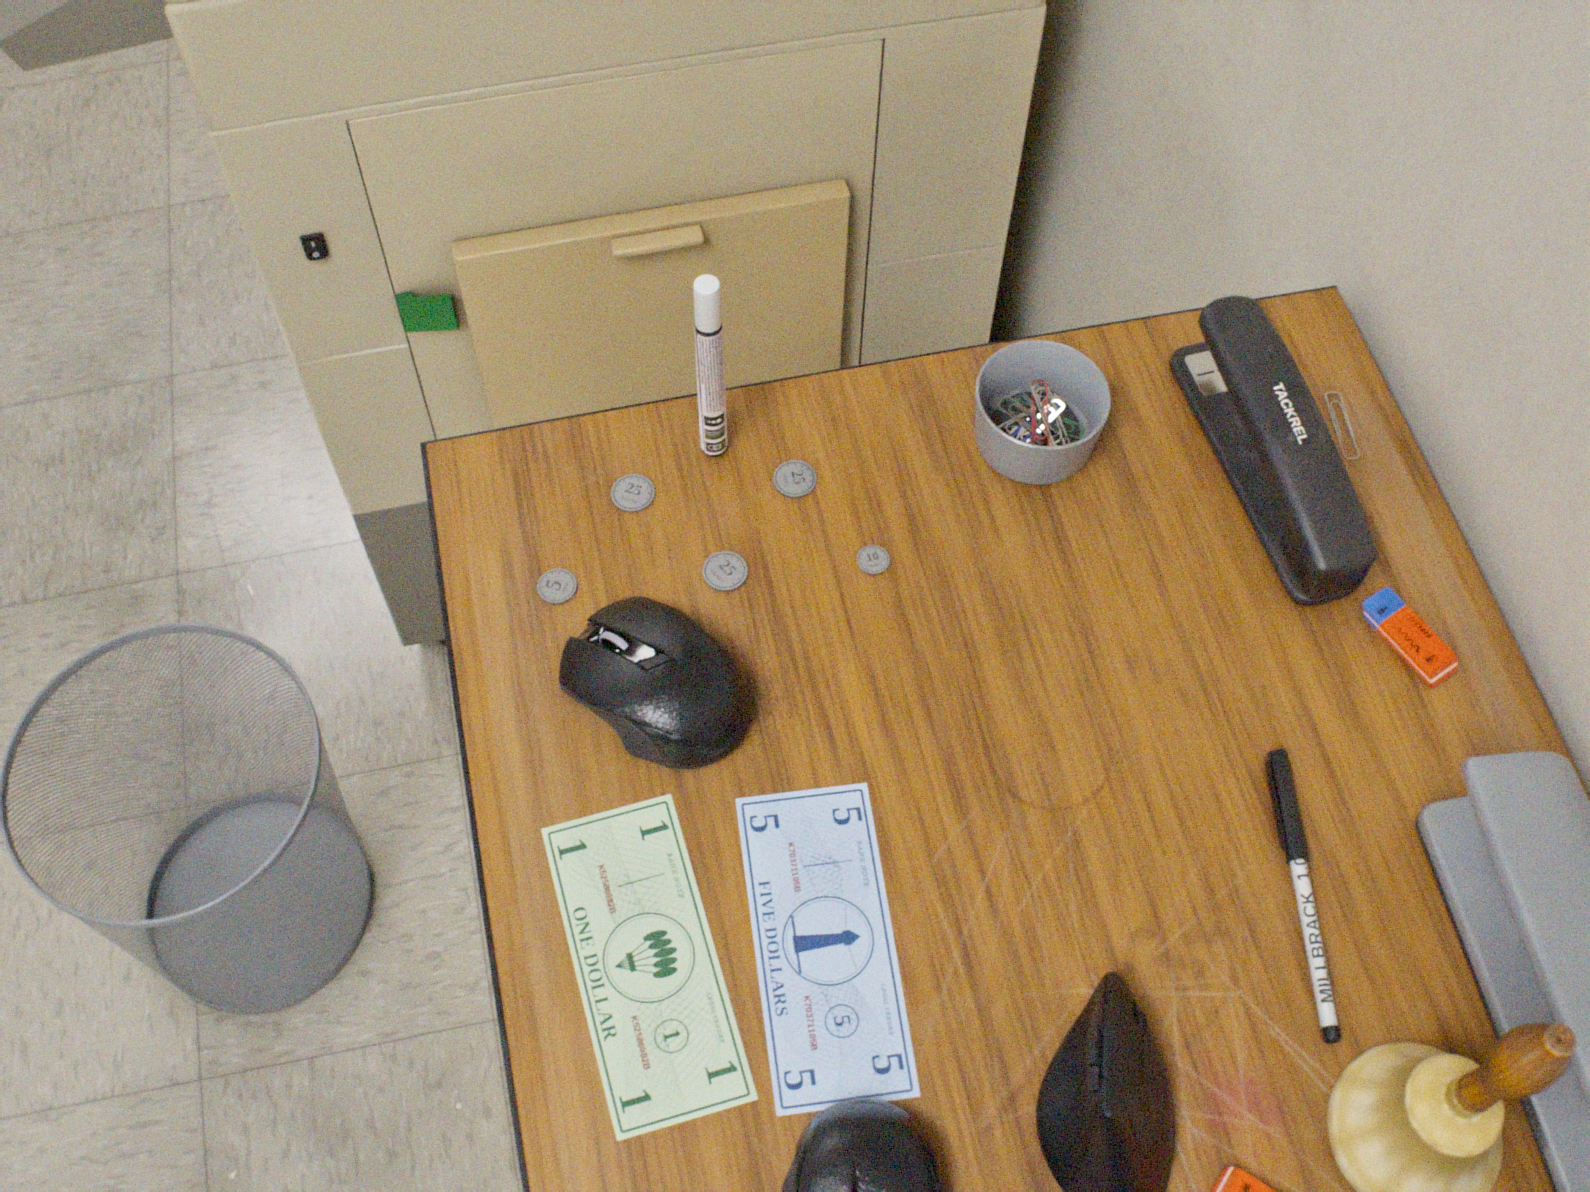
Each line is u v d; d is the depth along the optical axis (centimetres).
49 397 206.3
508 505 90.2
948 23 123.6
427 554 167.3
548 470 91.5
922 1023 75.9
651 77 121.5
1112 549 89.5
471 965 169.5
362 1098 162.2
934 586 88.1
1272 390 87.6
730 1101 73.8
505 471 91.4
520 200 129.0
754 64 122.7
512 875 79.2
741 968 77.1
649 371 147.5
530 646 85.7
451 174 124.9
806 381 95.0
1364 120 94.9
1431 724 84.4
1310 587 86.1
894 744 83.2
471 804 81.1
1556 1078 61.0
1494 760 75.4
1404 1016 76.4
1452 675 85.9
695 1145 72.8
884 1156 69.3
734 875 79.5
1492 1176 71.8
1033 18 125.1
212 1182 157.5
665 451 92.3
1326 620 87.5
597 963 76.9
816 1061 74.8
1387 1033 76.0
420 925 171.6
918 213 141.0
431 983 168.5
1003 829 81.0
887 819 81.1
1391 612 86.8
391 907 172.6
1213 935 78.3
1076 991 76.8
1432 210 89.5
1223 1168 72.6
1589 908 72.0
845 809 81.3
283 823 176.7
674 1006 75.9
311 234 126.5
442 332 139.8
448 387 146.1
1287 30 102.0
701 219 132.6
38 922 170.6
